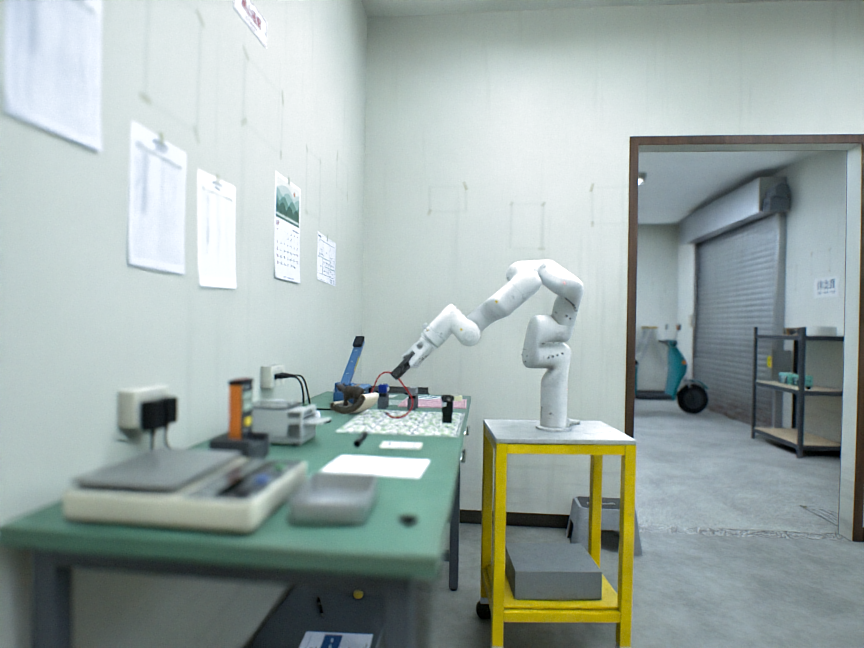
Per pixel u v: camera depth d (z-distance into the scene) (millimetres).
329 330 2559
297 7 2045
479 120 3156
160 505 785
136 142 1118
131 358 1118
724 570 2578
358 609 1828
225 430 1537
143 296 1154
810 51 2949
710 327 7912
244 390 1168
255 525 786
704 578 2494
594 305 3090
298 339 2133
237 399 1150
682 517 3312
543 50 3112
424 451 1323
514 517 3143
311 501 925
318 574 767
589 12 3081
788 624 2097
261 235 1762
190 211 1333
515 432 1889
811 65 2949
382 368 3230
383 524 832
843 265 5011
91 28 979
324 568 733
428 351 1791
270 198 1830
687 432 6070
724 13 2998
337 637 1656
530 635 2017
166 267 1229
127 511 791
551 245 3115
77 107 950
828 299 5231
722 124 3005
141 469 881
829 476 4271
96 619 1019
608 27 3070
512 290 1749
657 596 2322
